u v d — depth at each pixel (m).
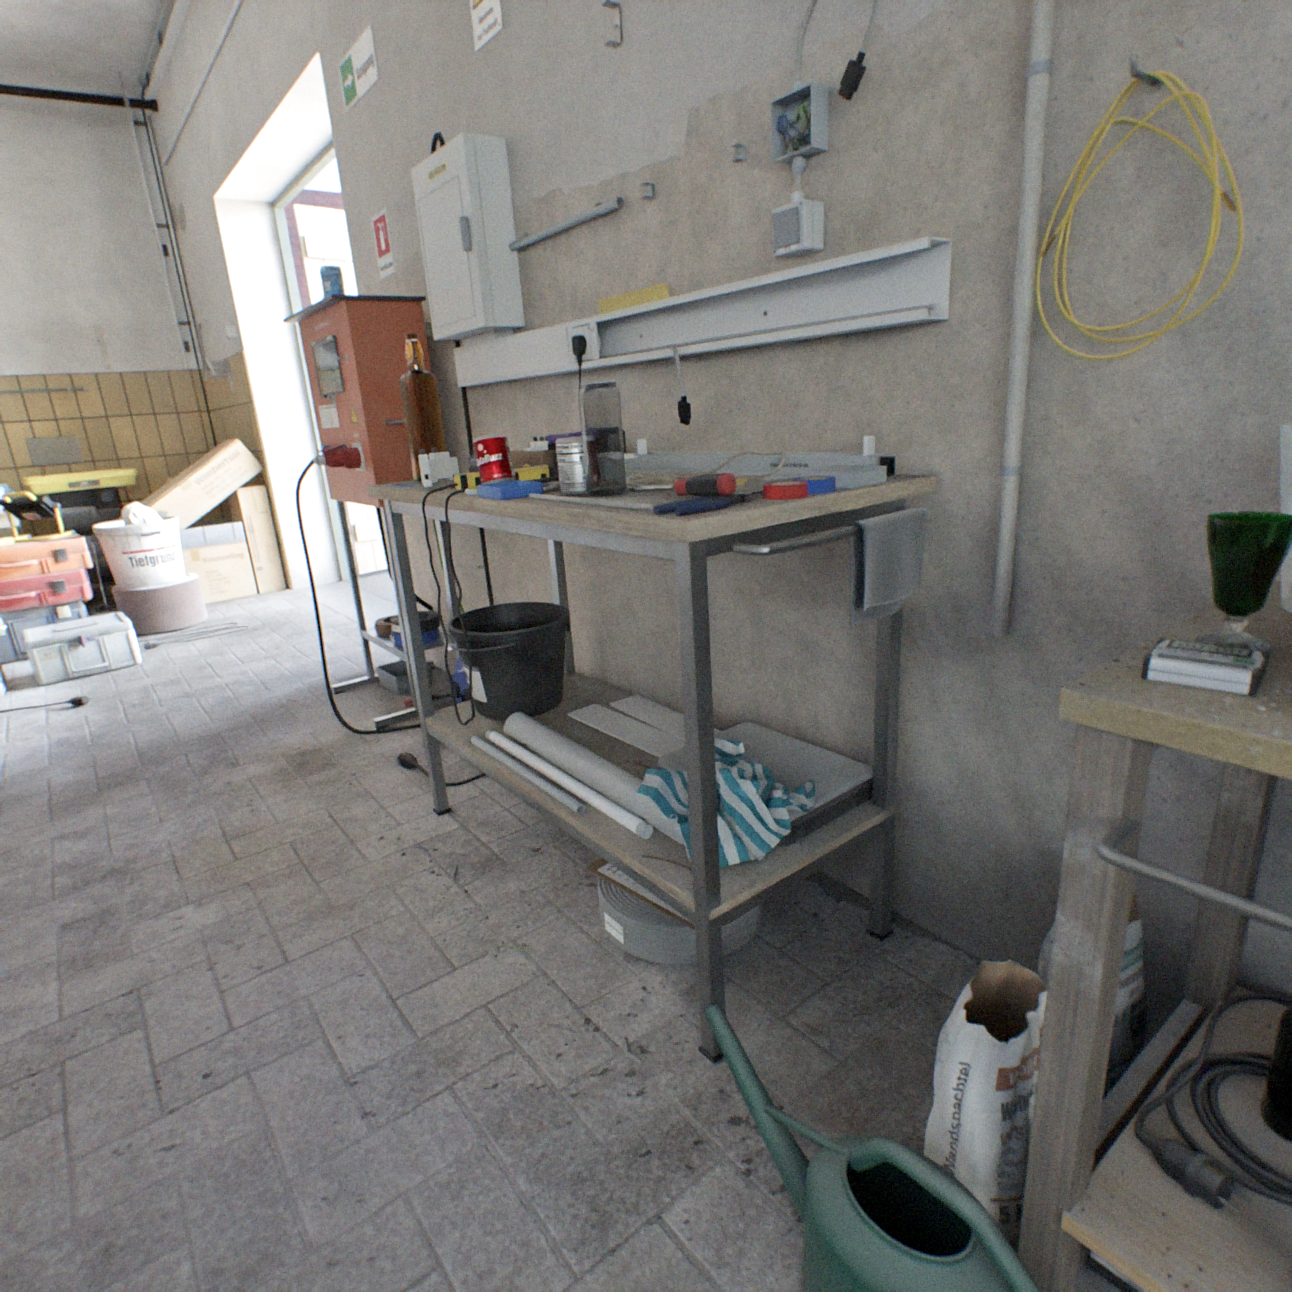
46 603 3.819
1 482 5.170
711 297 1.537
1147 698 0.607
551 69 1.773
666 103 1.519
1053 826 1.225
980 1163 0.877
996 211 1.078
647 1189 1.028
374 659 3.441
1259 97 0.835
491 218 1.995
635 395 1.803
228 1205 1.044
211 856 1.920
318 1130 1.148
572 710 1.943
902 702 1.402
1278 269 0.856
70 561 3.869
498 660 1.839
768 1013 1.309
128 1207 1.050
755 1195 1.010
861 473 1.134
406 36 2.260
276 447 4.851
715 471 1.460
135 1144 1.145
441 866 1.808
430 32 2.150
